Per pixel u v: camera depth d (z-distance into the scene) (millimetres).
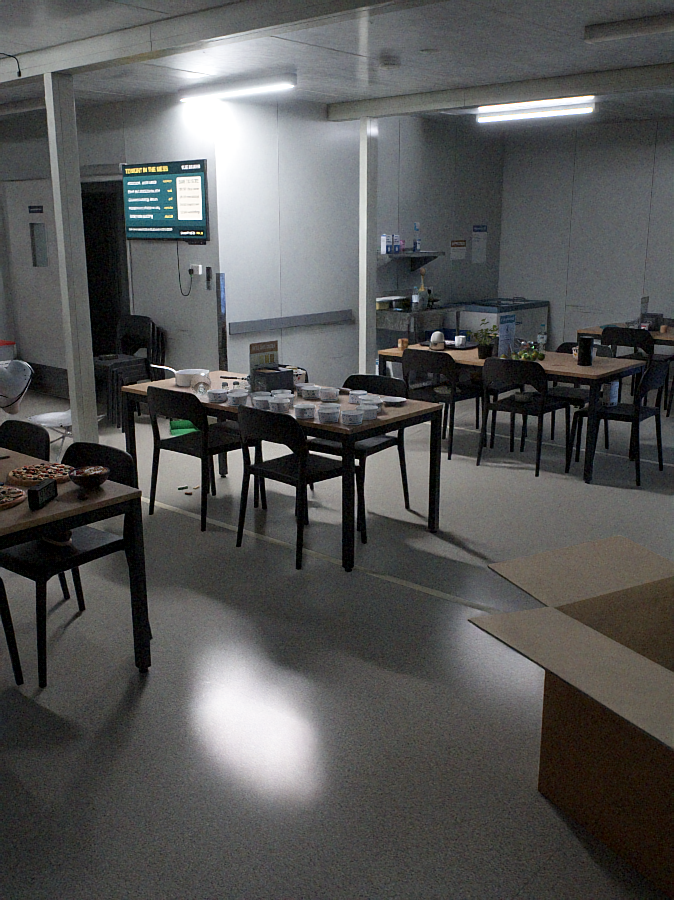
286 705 3175
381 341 8776
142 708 3158
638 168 8951
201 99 6812
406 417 4539
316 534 4930
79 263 5580
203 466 4931
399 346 6817
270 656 3536
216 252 7032
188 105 6920
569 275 9663
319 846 2454
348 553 4359
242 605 4011
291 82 6103
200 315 7306
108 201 10067
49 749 2912
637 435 5776
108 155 7706
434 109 6967
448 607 3984
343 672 3408
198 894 2279
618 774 2371
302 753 2886
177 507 5409
